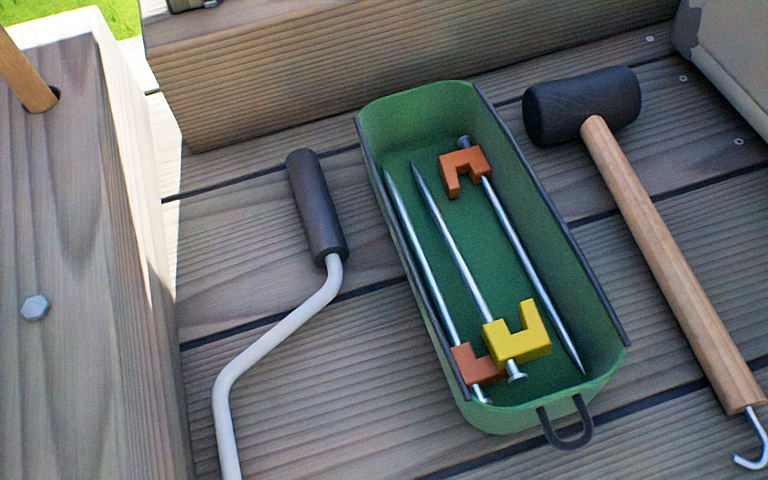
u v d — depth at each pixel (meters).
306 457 0.424
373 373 0.453
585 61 0.617
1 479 0.312
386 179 0.538
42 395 0.335
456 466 0.415
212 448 0.433
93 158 0.432
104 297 0.367
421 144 0.567
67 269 0.381
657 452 0.406
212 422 0.443
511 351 0.412
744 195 0.511
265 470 0.421
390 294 0.489
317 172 0.531
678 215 0.506
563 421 0.422
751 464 0.384
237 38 0.503
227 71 0.525
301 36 0.520
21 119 0.461
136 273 0.423
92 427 0.323
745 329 0.447
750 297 0.461
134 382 0.358
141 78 0.660
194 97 0.536
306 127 0.600
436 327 0.393
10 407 0.333
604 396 0.429
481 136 0.533
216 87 0.535
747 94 0.518
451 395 0.439
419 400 0.439
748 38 0.496
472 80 0.616
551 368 0.441
